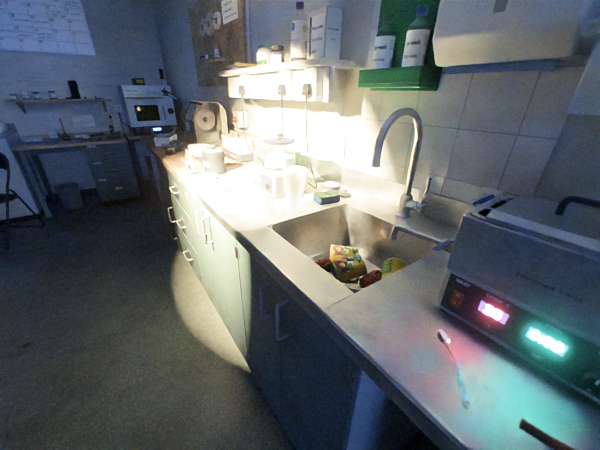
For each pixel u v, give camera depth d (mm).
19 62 2863
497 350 459
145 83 3537
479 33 598
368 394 620
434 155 877
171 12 2769
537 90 636
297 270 661
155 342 1537
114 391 1285
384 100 978
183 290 1939
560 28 501
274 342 895
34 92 2879
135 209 3252
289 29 1327
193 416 1189
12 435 1118
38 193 2902
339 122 1204
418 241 832
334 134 1248
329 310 541
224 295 1340
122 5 3139
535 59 564
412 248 855
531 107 653
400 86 820
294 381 831
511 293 421
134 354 1466
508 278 419
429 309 545
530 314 406
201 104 1895
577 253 347
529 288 400
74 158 3418
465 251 463
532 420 361
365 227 1003
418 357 446
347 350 488
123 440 1105
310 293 586
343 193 1140
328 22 939
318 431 771
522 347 427
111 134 3251
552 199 671
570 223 386
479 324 474
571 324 370
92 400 1247
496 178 749
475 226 440
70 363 1415
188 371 1379
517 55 578
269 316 839
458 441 337
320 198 1030
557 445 288
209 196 1121
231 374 1366
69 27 2961
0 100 2888
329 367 622
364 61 1019
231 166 1570
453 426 354
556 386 404
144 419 1176
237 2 1623
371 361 439
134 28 3273
